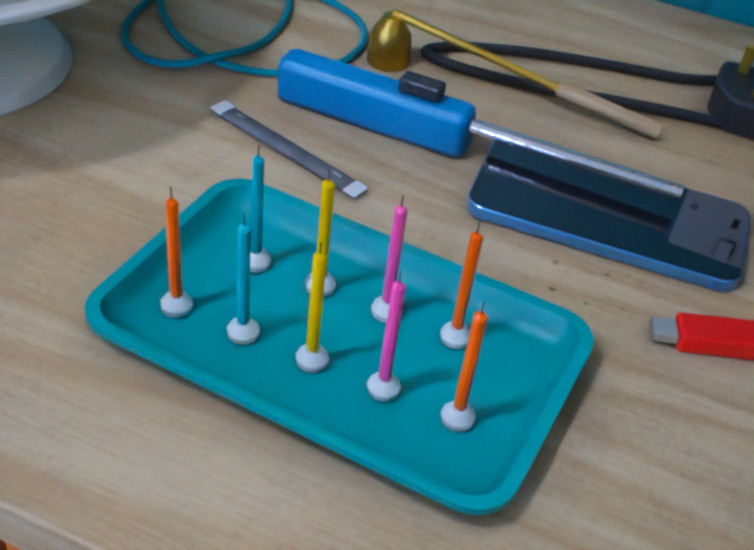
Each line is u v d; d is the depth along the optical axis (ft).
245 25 2.240
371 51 2.146
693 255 1.761
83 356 1.508
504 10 2.394
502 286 1.626
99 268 1.646
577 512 1.385
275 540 1.312
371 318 1.604
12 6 1.573
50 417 1.422
